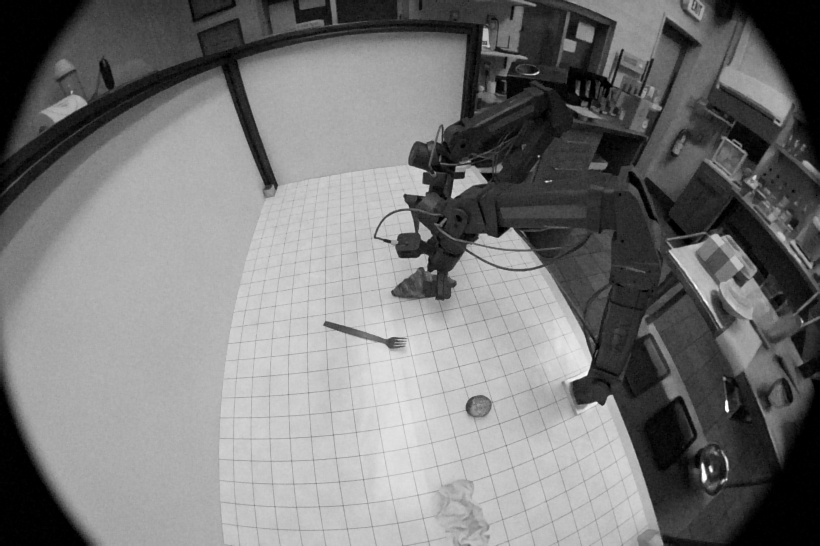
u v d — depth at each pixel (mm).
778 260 913
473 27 582
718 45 877
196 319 418
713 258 522
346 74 678
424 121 868
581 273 1658
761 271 1017
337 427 419
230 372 472
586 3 1021
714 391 950
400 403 452
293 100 700
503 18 1180
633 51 1268
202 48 956
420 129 891
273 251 704
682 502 479
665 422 745
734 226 1353
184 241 410
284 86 654
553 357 498
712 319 436
